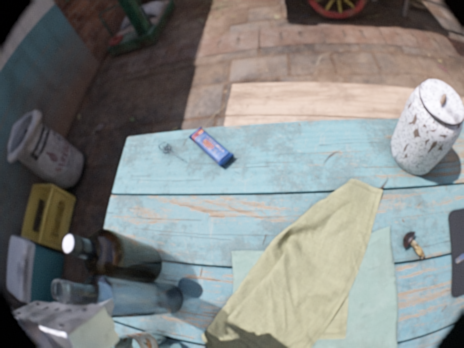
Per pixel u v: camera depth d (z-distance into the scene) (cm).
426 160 36.9
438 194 39.8
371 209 42.7
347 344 33.2
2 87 114.4
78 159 157.7
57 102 176.6
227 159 52.9
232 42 186.4
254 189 50.2
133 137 64.8
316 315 36.9
